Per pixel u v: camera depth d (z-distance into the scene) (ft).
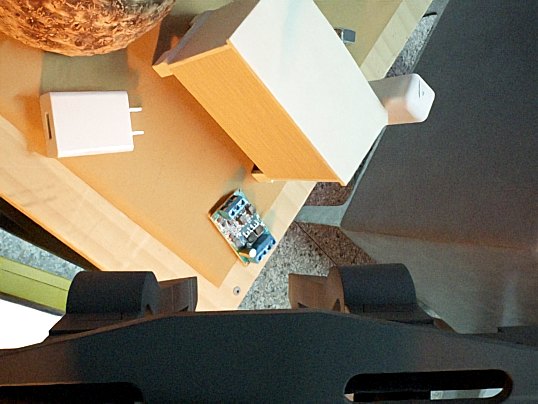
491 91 3.320
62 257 1.994
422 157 3.425
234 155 1.129
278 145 0.974
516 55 3.342
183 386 0.314
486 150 3.088
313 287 0.553
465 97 3.454
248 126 0.978
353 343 0.315
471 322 4.068
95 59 0.936
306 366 0.316
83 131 0.863
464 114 3.374
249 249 1.116
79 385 0.362
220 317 0.309
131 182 0.992
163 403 0.315
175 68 0.951
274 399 0.318
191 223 1.078
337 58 0.916
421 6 1.473
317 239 4.885
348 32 1.199
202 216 1.093
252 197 1.167
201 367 0.313
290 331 0.312
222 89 0.918
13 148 0.867
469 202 2.971
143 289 0.445
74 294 0.439
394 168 3.556
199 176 1.081
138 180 1.000
